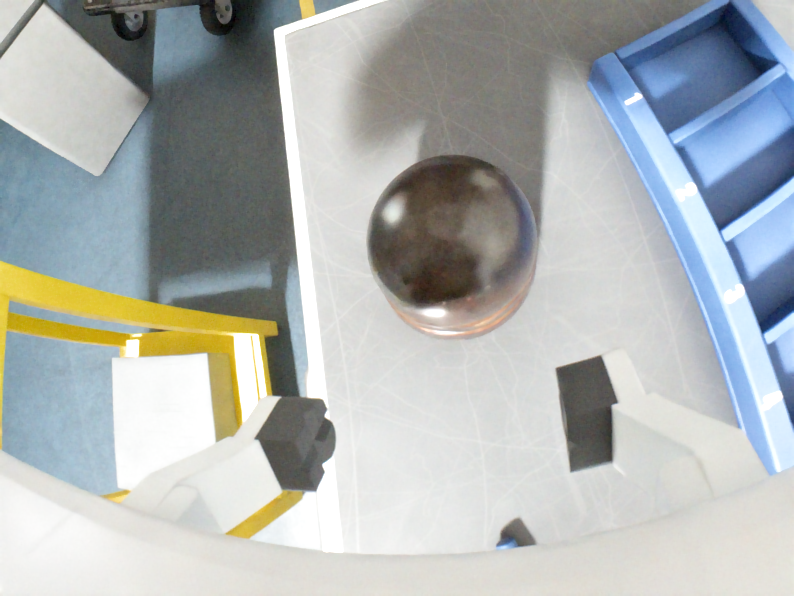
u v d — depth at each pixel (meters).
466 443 0.113
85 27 2.154
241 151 1.341
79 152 1.392
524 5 0.233
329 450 0.071
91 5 1.693
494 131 0.197
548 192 0.167
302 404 0.075
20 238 1.431
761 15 0.138
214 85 1.564
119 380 0.754
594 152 0.168
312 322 0.175
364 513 0.105
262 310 0.990
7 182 1.656
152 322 0.568
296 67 0.273
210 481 0.057
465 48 0.233
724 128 0.137
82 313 0.470
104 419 0.887
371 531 0.098
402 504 0.103
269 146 1.314
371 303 0.169
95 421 0.887
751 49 0.142
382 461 0.120
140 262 1.205
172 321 0.610
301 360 0.870
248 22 1.702
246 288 1.045
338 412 0.140
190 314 0.662
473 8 0.247
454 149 0.200
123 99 1.523
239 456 0.062
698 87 0.154
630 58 0.168
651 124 0.143
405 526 0.096
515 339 0.134
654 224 0.135
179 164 1.397
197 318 0.673
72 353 1.058
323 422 0.076
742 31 0.147
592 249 0.143
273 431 0.068
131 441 0.647
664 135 0.138
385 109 0.230
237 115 1.438
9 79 1.171
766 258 0.094
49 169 1.611
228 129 1.415
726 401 0.072
